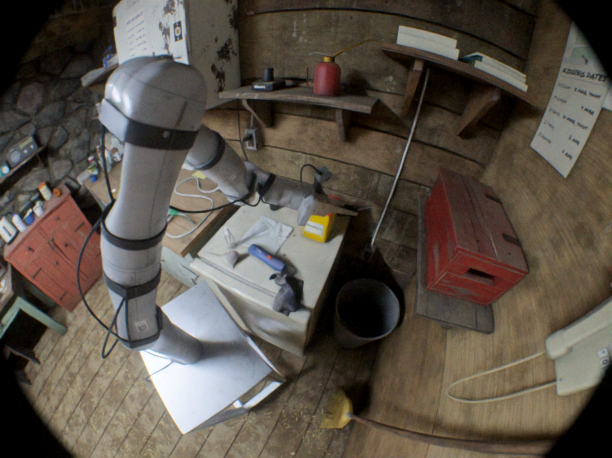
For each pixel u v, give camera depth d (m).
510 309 0.319
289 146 0.924
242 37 0.626
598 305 0.087
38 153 0.756
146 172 0.155
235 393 0.437
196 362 0.482
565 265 0.192
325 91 0.557
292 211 1.022
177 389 0.411
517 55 0.307
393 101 0.624
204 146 0.271
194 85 0.143
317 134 0.831
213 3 0.431
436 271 0.412
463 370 0.383
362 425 0.783
